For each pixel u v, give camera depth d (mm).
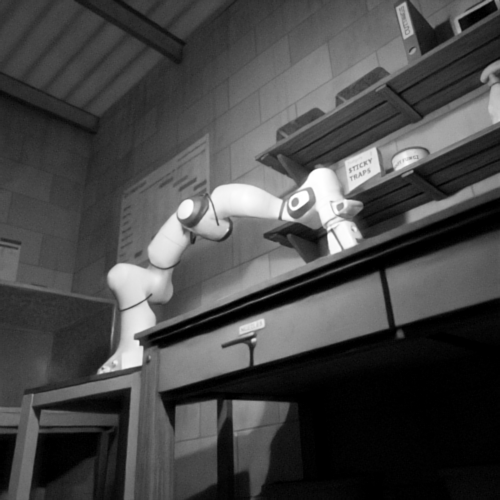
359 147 1928
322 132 1819
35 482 2617
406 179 1497
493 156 1449
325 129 1805
